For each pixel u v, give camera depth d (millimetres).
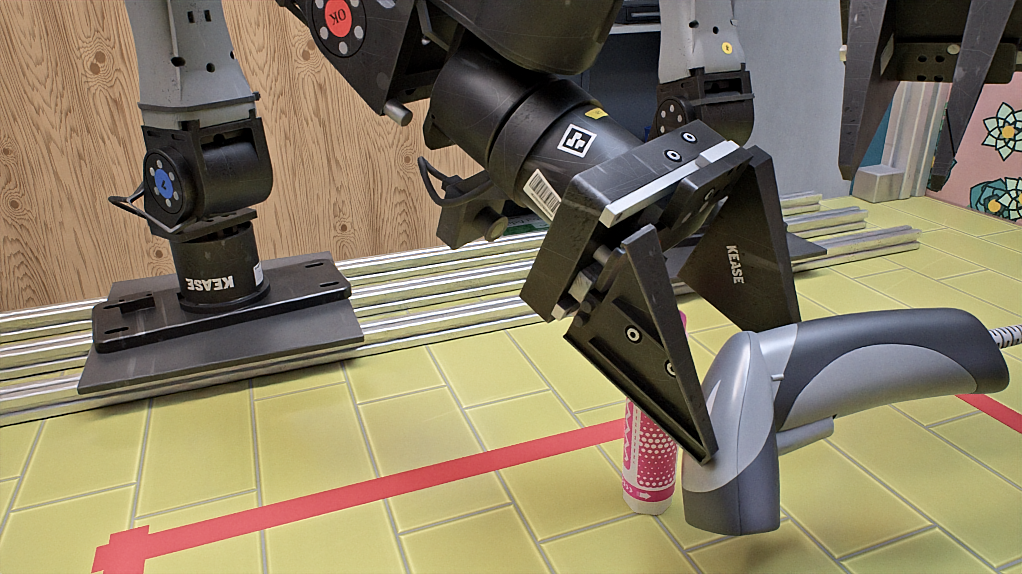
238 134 506
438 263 693
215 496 404
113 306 558
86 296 1286
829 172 2327
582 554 358
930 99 833
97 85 1170
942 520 374
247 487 411
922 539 362
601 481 408
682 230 329
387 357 545
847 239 696
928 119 840
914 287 637
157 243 1296
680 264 630
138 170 1239
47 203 1208
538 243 720
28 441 457
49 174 1193
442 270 694
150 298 548
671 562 352
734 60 613
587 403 481
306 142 1324
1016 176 769
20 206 1195
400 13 319
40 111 1155
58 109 1163
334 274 602
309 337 521
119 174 1231
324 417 473
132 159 1229
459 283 628
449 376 517
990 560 348
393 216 1440
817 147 2360
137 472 426
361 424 465
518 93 320
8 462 437
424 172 406
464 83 329
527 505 392
